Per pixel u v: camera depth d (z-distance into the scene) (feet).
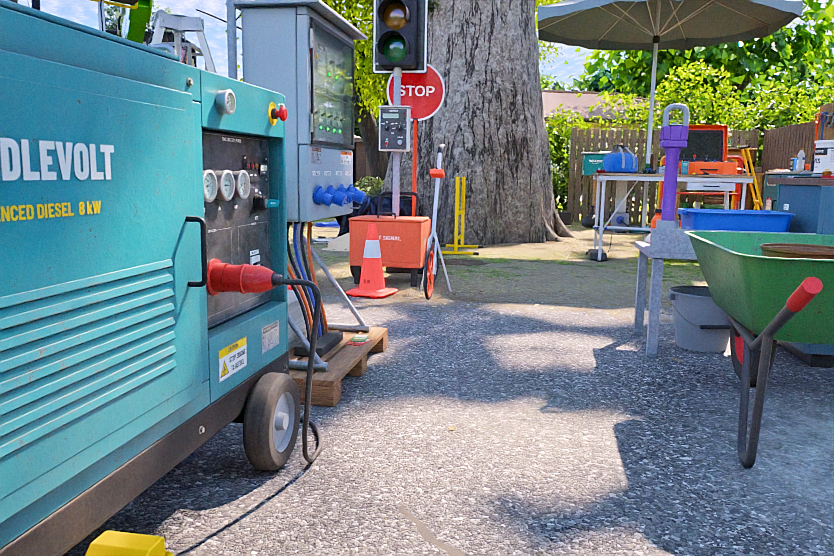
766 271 5.811
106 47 3.677
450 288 14.683
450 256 20.906
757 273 5.879
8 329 2.980
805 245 7.682
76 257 3.397
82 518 3.652
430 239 14.237
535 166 25.779
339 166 8.647
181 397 4.481
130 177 3.812
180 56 18.478
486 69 24.994
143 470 4.208
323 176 8.034
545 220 26.661
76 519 3.604
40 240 3.147
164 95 4.124
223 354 5.217
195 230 4.567
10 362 2.983
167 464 4.484
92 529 3.740
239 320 5.641
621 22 23.592
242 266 5.207
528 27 25.790
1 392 2.931
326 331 9.057
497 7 25.022
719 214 9.531
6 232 2.944
